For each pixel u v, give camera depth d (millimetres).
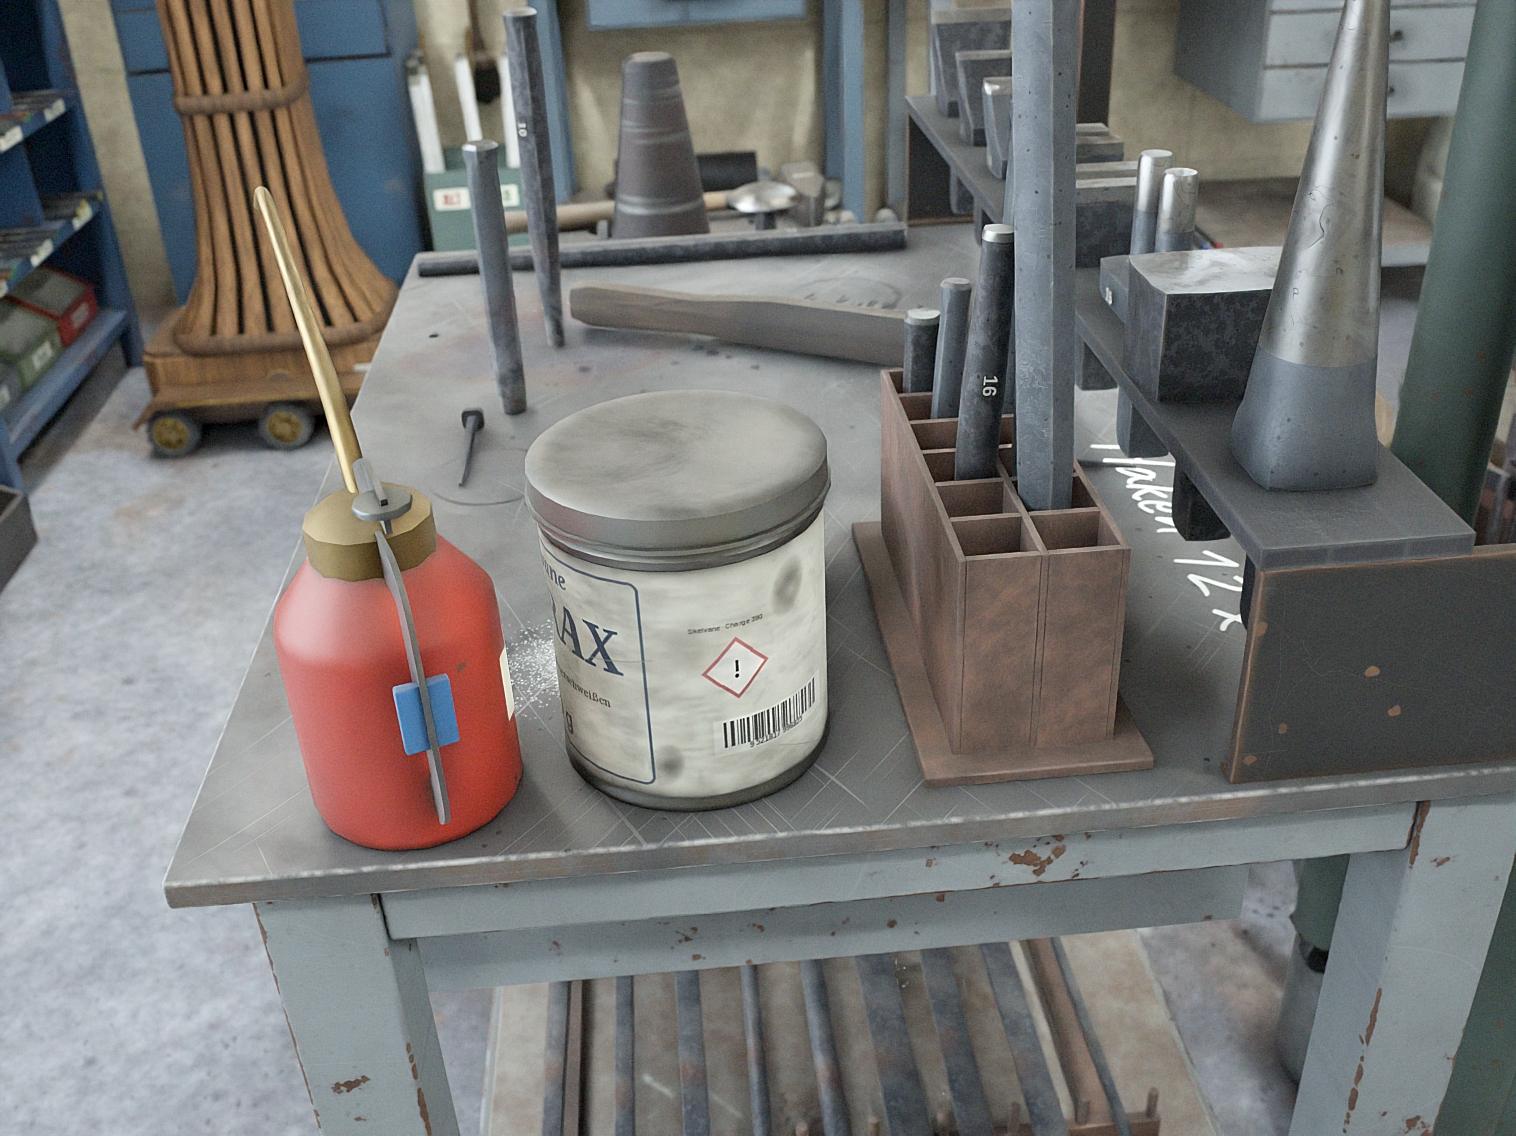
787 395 829
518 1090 965
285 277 513
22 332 2963
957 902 683
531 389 852
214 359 2801
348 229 2922
